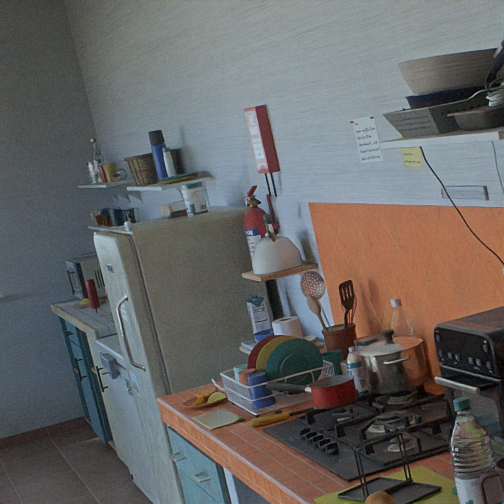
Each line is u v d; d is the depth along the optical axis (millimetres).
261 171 5463
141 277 5627
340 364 4470
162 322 5673
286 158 5260
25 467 8426
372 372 4062
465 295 3956
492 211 3633
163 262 5645
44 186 8982
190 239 5680
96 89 8643
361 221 4622
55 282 9084
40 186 8972
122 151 8384
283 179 5372
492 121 2746
